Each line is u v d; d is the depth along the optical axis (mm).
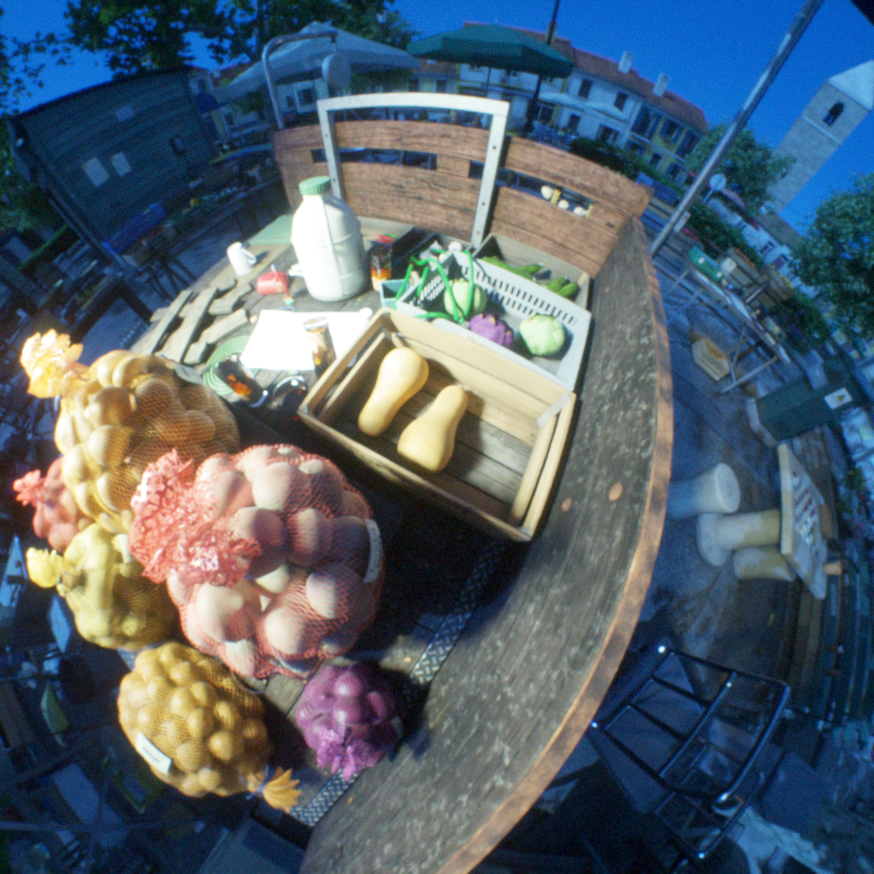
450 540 503
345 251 584
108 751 422
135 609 318
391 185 777
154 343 661
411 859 94
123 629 299
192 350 655
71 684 556
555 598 253
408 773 230
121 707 215
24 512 1242
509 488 525
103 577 282
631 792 457
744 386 1637
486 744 175
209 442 351
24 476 1208
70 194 1193
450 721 261
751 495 1220
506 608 354
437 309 709
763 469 1305
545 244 716
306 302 745
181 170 2152
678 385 1611
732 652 823
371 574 233
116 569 317
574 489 354
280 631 172
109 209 1664
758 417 1376
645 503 191
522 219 681
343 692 322
